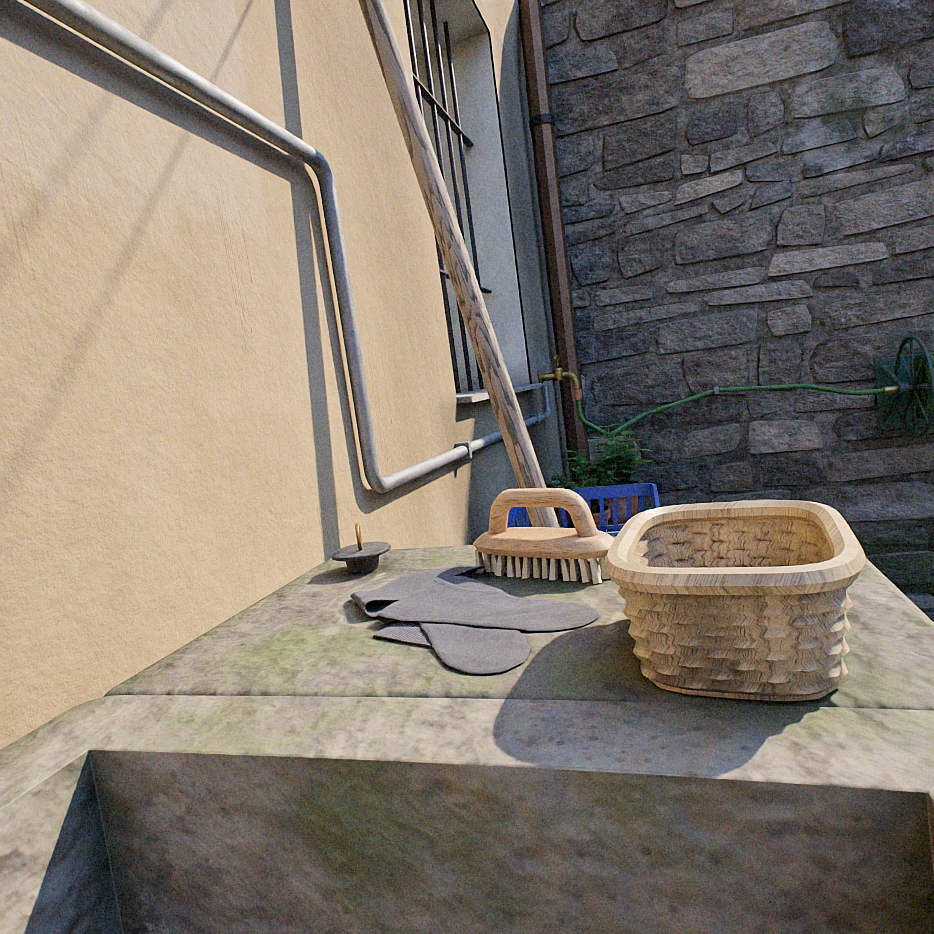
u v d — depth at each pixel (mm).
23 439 448
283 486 735
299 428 778
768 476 2564
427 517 1149
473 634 484
